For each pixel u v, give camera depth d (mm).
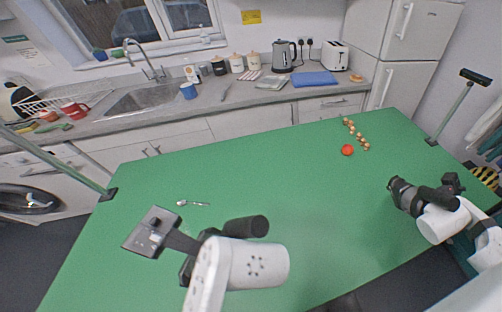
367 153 805
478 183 663
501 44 890
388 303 900
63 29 921
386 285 971
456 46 1152
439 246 1128
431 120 1527
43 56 872
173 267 440
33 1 766
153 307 368
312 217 579
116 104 966
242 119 1071
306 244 511
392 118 1022
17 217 1021
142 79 1169
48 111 788
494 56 939
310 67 1330
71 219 1193
